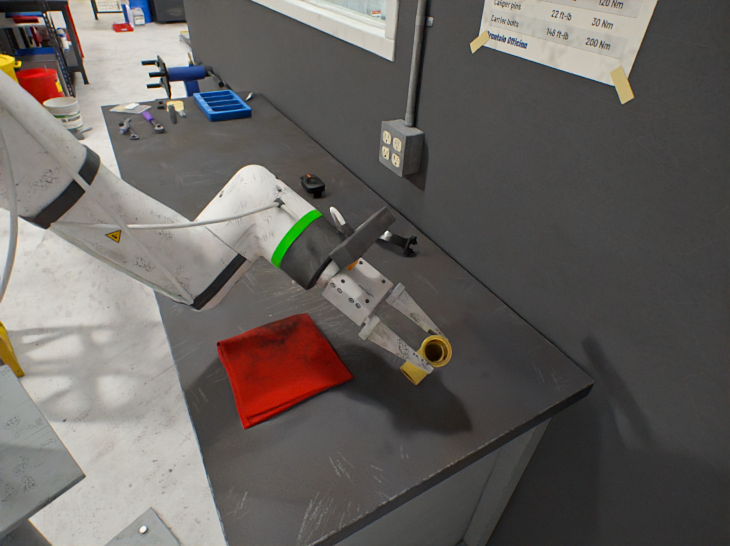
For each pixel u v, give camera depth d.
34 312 2.063
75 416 1.648
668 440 0.690
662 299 0.639
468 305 0.896
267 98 1.922
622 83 0.607
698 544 0.692
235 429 0.653
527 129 0.767
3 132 0.402
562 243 0.766
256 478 0.597
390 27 1.019
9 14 3.981
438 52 0.910
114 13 8.356
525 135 0.774
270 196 0.618
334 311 0.864
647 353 0.682
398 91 1.068
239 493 0.581
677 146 0.569
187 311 0.845
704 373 0.615
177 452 1.555
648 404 0.704
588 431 0.828
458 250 1.028
